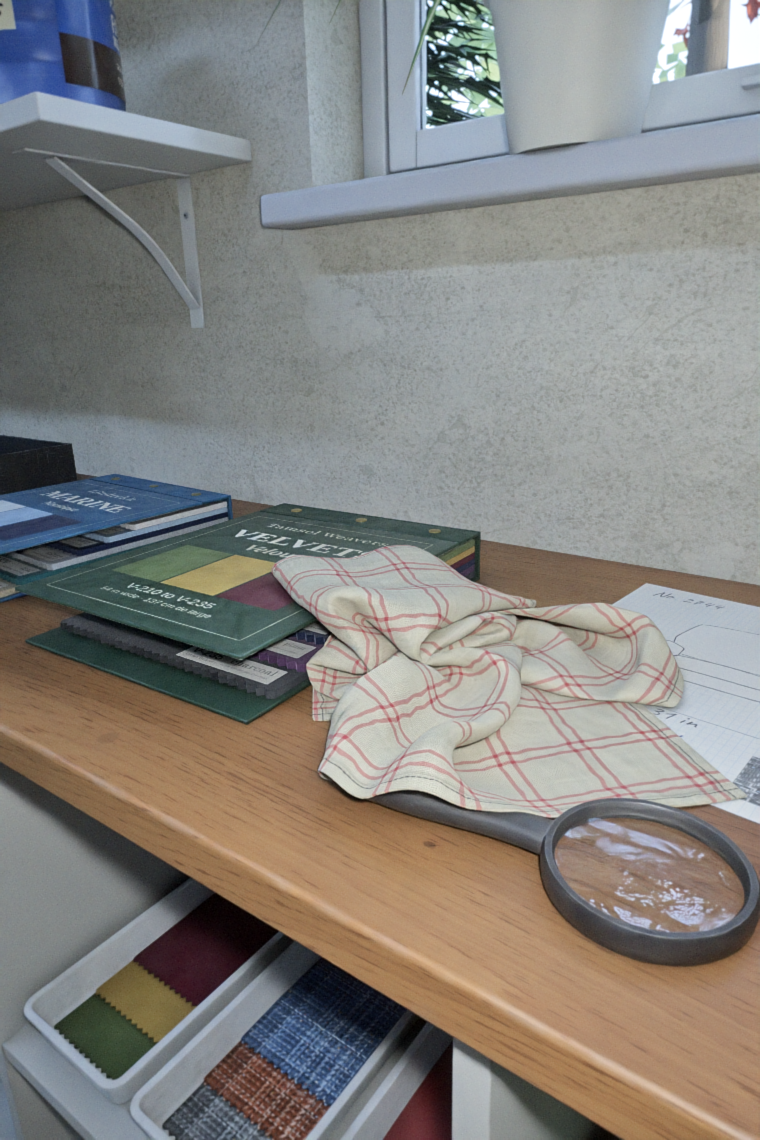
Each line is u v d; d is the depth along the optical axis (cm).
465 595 48.8
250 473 99.6
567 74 57.6
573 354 69.5
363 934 29.2
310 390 89.5
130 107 94.3
